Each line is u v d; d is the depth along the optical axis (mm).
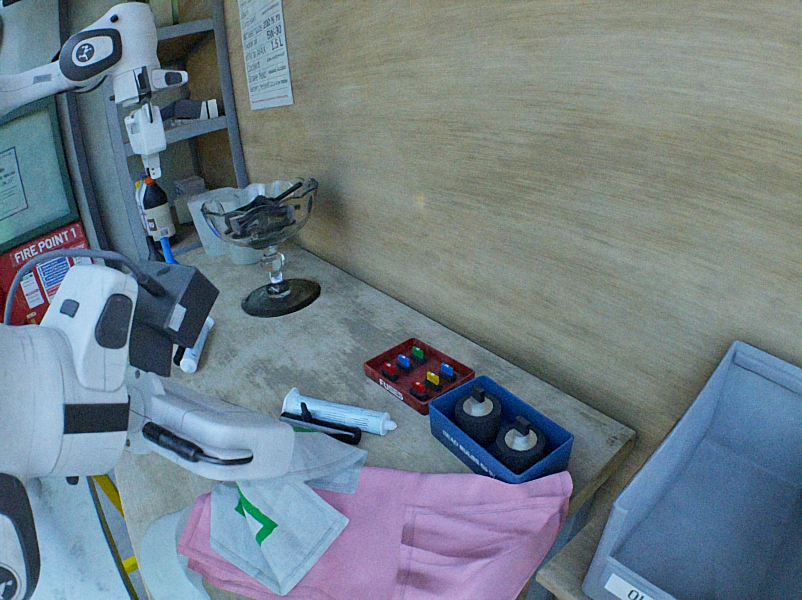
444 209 648
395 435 538
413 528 411
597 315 492
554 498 399
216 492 407
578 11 355
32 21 1145
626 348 471
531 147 481
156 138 575
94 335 200
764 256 302
